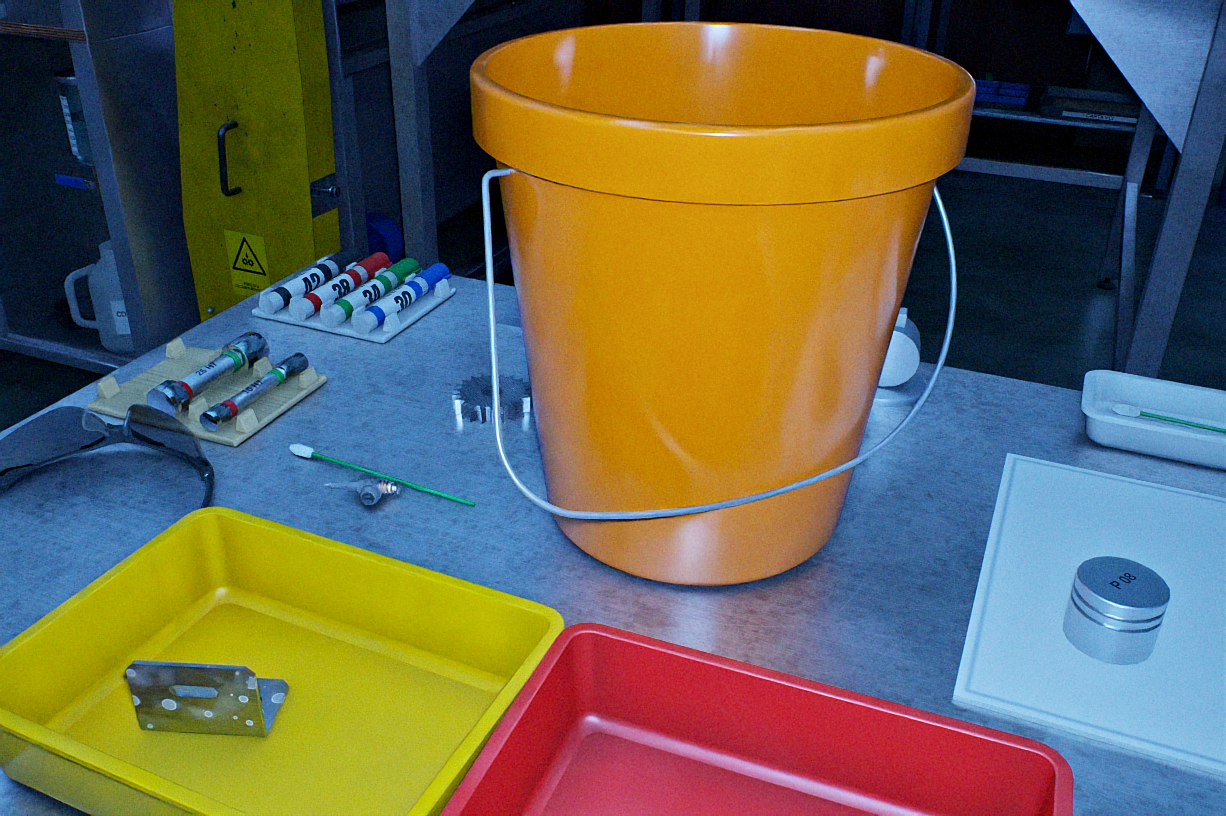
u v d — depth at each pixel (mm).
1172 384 805
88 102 2102
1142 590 575
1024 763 463
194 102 2116
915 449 778
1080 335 3044
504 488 727
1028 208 3996
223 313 966
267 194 2143
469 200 3465
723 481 588
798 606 625
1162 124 1621
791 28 680
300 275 984
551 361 596
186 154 2183
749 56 694
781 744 505
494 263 2567
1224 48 1534
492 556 662
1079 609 586
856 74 663
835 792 502
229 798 496
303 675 566
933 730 473
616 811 493
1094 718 546
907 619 616
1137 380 812
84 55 2054
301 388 834
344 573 579
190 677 508
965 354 2930
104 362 2428
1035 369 2857
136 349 2359
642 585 639
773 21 5114
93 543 668
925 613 621
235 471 741
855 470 752
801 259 516
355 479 735
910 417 630
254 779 506
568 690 522
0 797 499
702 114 712
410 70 2066
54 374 2765
